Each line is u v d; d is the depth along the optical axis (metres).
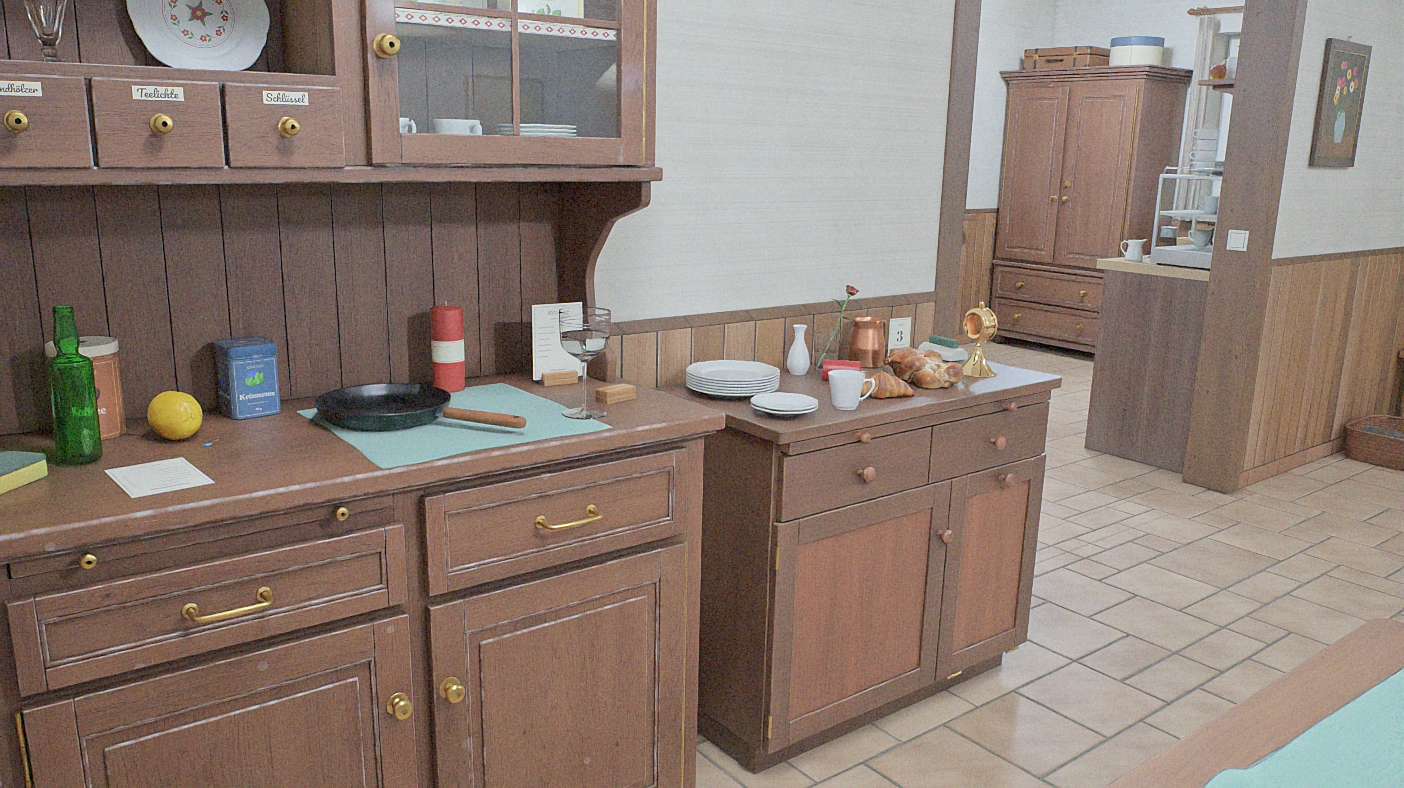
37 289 1.610
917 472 2.348
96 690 1.331
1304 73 4.022
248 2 1.691
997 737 2.480
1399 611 3.215
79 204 1.621
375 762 1.596
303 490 1.424
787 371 2.597
